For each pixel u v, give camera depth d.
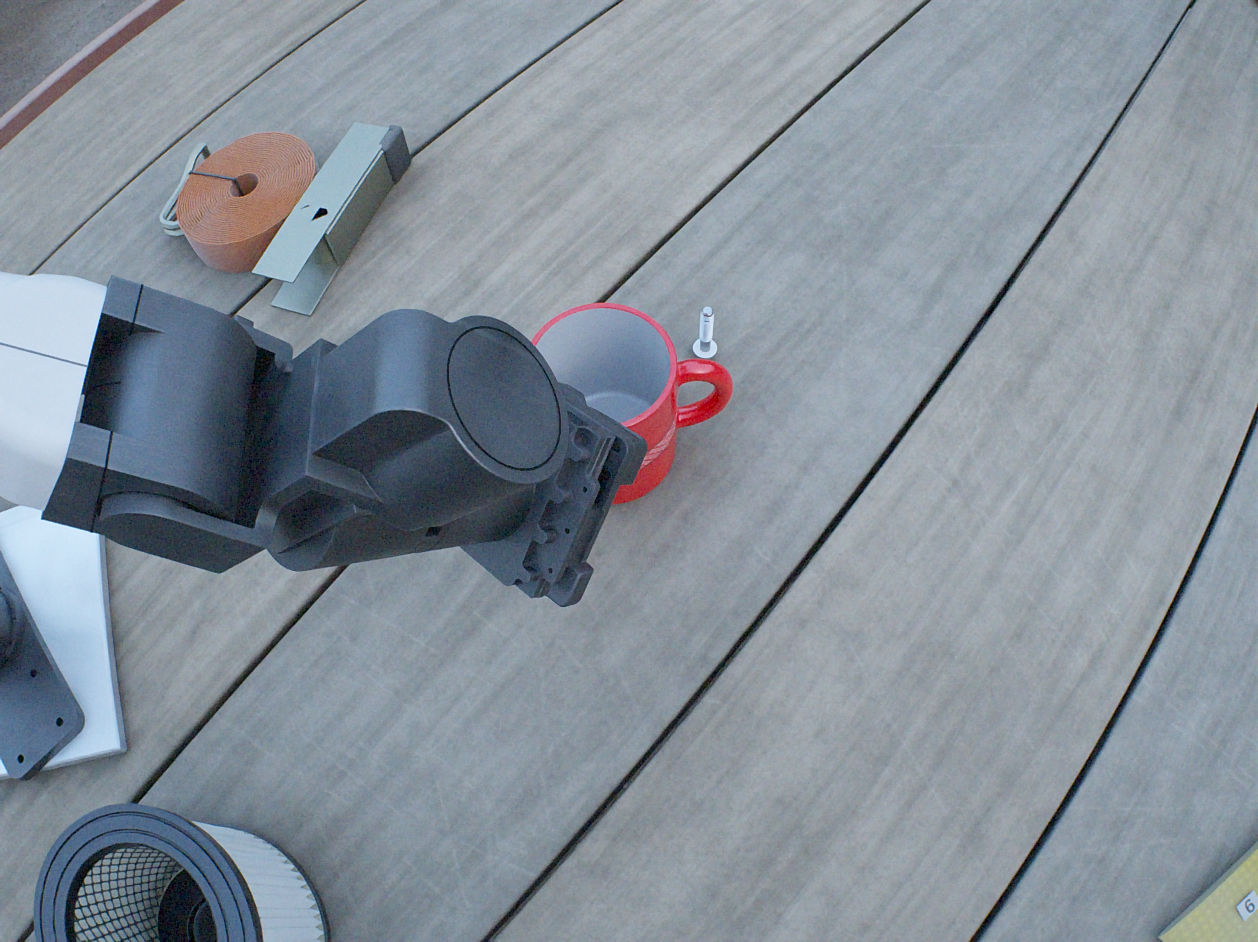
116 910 0.407
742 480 0.566
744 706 0.508
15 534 0.544
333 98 0.724
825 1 0.769
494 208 0.662
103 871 0.391
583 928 0.457
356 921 0.456
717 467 0.570
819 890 0.463
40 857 0.462
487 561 0.412
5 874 0.455
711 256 0.639
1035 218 0.656
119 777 0.487
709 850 0.474
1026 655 0.515
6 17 2.028
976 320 0.615
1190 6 0.835
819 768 0.492
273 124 0.714
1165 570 0.535
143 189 0.690
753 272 0.632
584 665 0.520
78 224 0.679
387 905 0.461
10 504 0.566
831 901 0.460
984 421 0.581
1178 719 0.493
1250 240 0.653
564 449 0.307
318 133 0.705
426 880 0.467
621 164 0.678
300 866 0.466
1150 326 0.614
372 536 0.328
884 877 0.465
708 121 0.697
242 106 0.727
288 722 0.505
